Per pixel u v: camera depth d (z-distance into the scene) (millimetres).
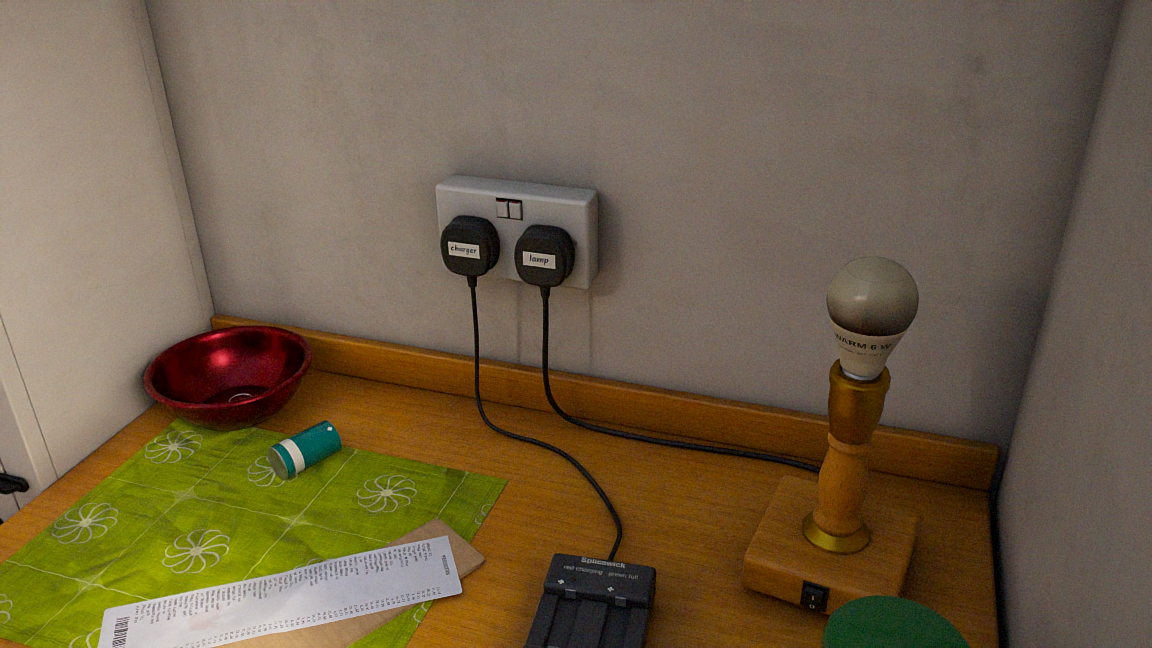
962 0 681
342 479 874
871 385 656
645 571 720
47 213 830
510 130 845
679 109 786
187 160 980
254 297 1040
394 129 883
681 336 889
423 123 870
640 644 669
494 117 844
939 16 691
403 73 852
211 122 947
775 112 762
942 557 775
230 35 892
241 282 1036
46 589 757
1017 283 764
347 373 1028
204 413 897
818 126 756
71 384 884
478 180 868
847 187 772
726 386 899
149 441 930
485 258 846
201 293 1042
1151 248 501
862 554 724
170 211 976
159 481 875
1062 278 714
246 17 877
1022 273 759
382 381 1018
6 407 827
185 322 1022
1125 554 467
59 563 782
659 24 759
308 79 887
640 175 825
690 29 753
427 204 910
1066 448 621
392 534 807
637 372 924
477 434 934
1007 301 773
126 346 944
